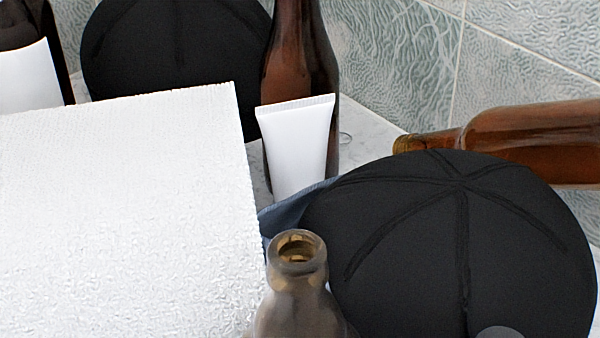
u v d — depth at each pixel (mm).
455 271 411
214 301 444
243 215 442
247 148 665
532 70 540
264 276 442
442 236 420
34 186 452
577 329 431
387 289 424
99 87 652
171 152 467
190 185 449
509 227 424
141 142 478
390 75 661
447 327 410
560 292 422
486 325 407
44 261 430
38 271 429
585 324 438
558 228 439
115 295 437
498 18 542
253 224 441
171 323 446
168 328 448
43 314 433
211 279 440
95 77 649
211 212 442
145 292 438
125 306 439
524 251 418
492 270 411
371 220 443
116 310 439
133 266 435
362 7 648
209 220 440
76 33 737
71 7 720
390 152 657
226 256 437
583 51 501
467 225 421
